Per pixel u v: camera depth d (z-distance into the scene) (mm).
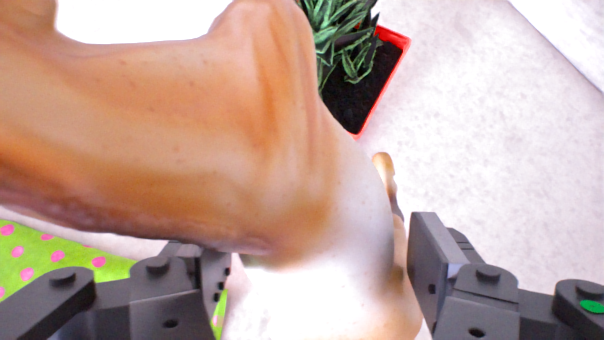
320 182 107
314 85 111
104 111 66
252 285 299
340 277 121
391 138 339
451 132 342
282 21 100
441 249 112
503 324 72
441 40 372
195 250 110
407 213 318
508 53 369
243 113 90
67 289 91
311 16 244
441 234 121
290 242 109
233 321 291
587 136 342
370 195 123
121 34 371
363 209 121
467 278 96
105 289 100
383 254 128
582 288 90
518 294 100
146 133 71
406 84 357
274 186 95
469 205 321
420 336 289
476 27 378
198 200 82
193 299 79
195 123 80
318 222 111
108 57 72
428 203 321
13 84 57
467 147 337
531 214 319
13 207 63
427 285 118
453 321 73
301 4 244
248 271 137
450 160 333
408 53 367
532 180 328
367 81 277
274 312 136
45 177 62
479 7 385
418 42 371
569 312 88
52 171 62
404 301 133
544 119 347
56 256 289
